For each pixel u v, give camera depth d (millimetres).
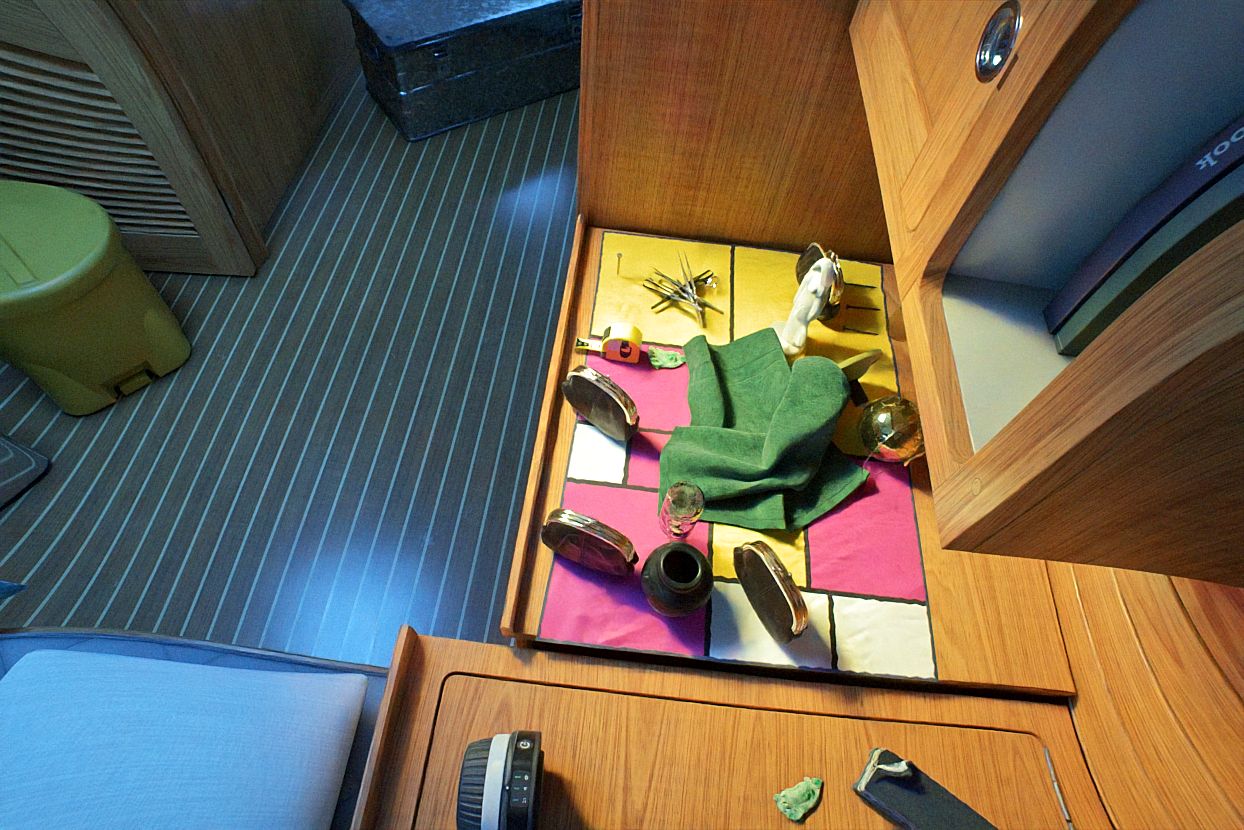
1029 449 333
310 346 1773
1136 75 367
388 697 636
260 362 1734
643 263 984
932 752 676
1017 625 734
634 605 715
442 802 621
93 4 1263
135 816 630
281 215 2020
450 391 1731
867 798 639
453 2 2099
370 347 1785
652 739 666
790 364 904
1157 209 390
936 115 501
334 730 718
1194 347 243
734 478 778
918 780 629
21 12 1300
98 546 1446
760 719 684
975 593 752
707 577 679
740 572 712
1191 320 246
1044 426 323
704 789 645
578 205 992
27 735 675
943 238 459
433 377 1750
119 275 1469
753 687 700
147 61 1364
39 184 1472
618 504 776
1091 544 385
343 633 1395
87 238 1401
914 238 504
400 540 1511
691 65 796
